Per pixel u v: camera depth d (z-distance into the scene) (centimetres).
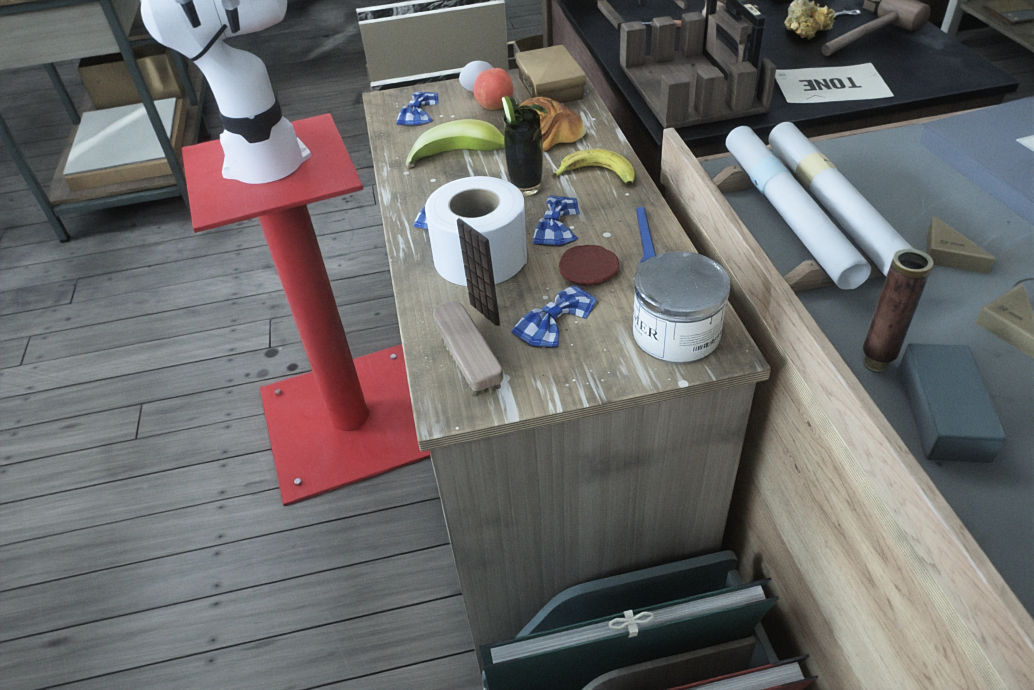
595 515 125.9
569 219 136.1
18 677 178.7
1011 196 128.8
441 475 110.8
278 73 394.6
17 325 267.7
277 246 177.8
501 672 111.6
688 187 135.2
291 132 164.4
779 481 122.5
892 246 113.6
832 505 106.5
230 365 246.7
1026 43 316.9
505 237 120.0
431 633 179.5
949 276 119.1
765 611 116.6
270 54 411.4
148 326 262.8
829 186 125.9
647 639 114.7
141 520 207.1
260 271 279.9
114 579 195.1
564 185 143.6
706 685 104.8
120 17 267.0
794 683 103.2
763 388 121.6
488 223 118.7
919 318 113.2
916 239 125.9
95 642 183.5
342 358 205.4
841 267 112.2
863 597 103.0
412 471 212.5
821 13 178.4
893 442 89.4
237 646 180.5
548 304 118.4
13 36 252.4
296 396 233.5
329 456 216.5
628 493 123.6
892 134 148.4
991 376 104.5
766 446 124.9
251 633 182.5
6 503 214.6
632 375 109.1
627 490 122.9
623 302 119.9
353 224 296.6
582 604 132.5
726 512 133.6
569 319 118.0
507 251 122.0
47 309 272.8
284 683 173.6
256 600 188.4
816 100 159.2
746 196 137.4
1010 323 107.2
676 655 127.0
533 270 126.8
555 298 119.0
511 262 124.0
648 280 107.7
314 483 210.3
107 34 257.7
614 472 118.9
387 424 223.3
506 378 110.3
